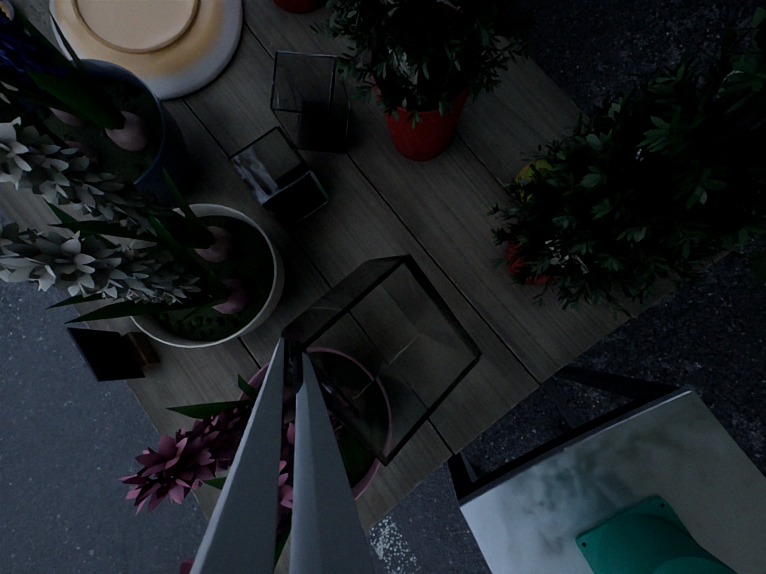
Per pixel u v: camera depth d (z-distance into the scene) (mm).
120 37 485
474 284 427
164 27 484
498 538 435
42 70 316
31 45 307
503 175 447
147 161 402
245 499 61
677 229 196
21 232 240
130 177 401
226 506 58
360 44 264
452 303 425
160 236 275
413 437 404
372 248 444
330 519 65
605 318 411
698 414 443
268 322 438
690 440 439
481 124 460
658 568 357
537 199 282
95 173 243
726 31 174
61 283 206
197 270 319
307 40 495
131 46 482
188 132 485
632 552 384
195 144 482
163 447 193
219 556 52
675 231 200
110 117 367
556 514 435
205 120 487
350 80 482
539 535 433
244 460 69
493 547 434
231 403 282
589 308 414
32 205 481
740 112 179
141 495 182
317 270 448
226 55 490
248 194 467
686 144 179
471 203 444
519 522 436
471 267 431
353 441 265
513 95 462
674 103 181
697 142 176
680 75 175
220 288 317
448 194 448
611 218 239
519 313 418
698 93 195
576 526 433
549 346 410
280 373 107
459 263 433
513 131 455
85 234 296
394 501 396
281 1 488
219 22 487
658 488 434
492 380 408
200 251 362
